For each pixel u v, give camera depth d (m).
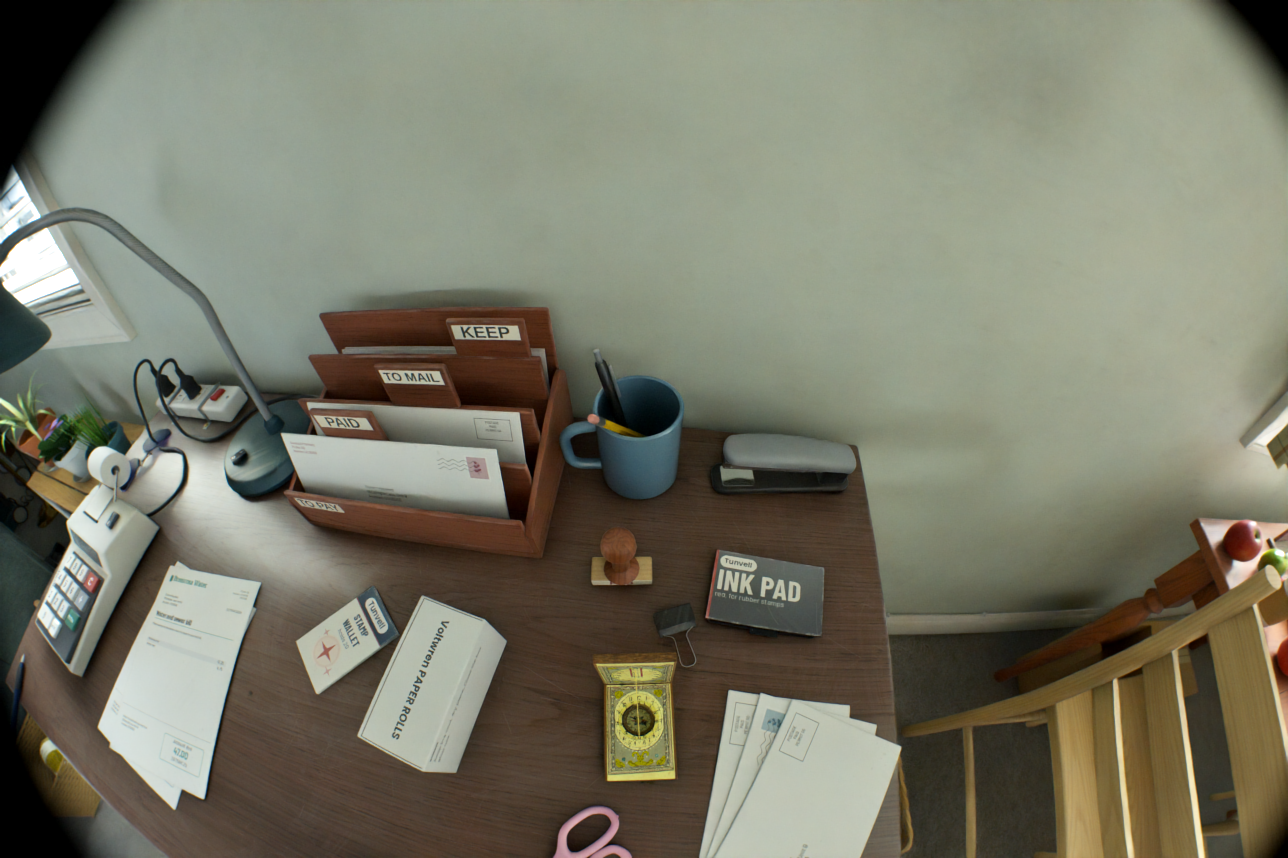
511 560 0.402
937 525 0.675
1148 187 0.233
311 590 0.359
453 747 0.275
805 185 0.311
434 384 0.347
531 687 0.332
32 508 0.995
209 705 0.266
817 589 0.384
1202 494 0.540
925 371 0.439
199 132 0.245
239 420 0.484
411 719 0.255
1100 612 1.003
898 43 0.215
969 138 0.255
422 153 0.300
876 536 0.714
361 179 0.314
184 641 0.296
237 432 0.447
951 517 0.654
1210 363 0.342
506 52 0.241
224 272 0.382
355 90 0.250
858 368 0.449
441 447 0.344
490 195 0.333
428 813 0.258
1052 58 0.189
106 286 0.373
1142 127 0.199
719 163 0.305
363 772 0.268
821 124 0.271
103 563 0.284
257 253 0.366
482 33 0.228
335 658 0.320
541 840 0.257
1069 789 0.474
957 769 0.860
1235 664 0.231
